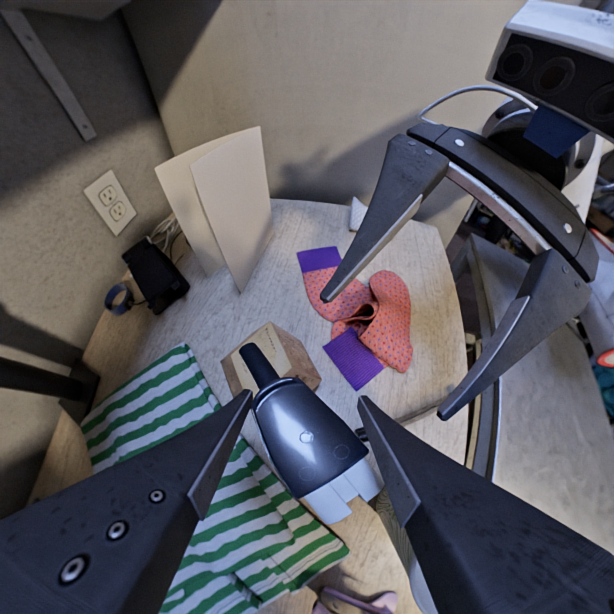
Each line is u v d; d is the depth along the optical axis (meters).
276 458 0.072
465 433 0.164
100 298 0.259
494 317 0.290
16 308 0.109
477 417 0.583
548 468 0.132
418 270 0.286
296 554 0.104
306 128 0.268
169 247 0.325
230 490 0.139
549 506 0.103
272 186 0.392
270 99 0.223
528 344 0.056
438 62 0.120
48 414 0.142
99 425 0.149
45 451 0.124
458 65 0.113
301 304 0.258
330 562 0.097
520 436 0.172
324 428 0.080
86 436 0.135
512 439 0.173
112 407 0.160
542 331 0.053
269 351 0.155
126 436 0.147
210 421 0.066
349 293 0.260
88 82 0.102
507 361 0.059
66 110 0.097
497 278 0.339
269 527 0.117
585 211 0.078
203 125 0.265
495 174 0.065
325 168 0.336
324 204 0.372
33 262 0.124
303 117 0.250
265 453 0.170
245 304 0.259
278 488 0.143
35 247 0.123
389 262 0.293
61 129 0.104
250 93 0.213
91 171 0.171
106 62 0.105
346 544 0.112
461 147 0.072
